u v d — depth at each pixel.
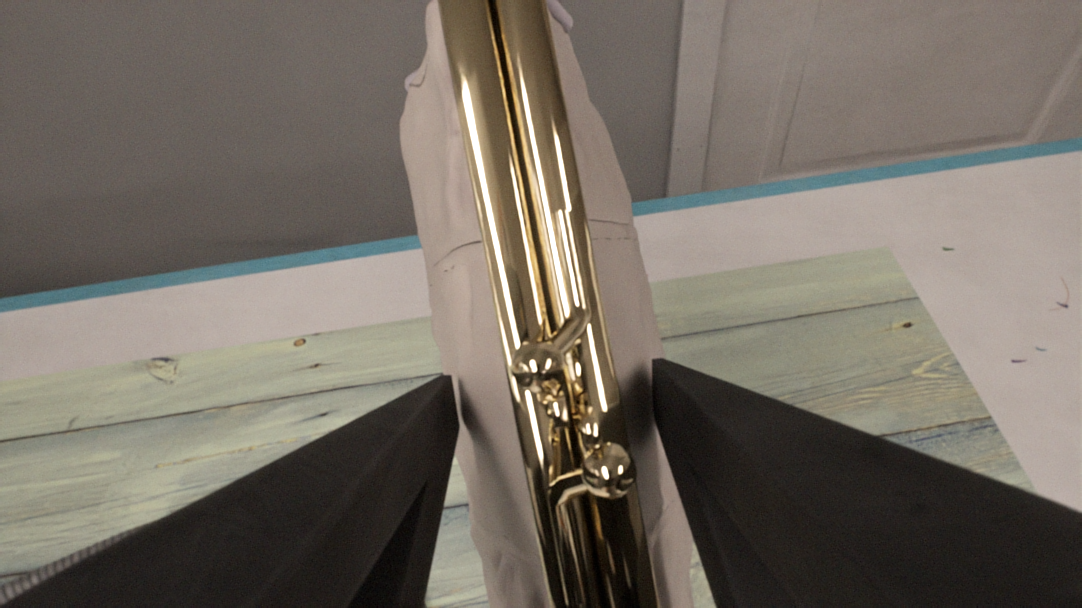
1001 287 0.514
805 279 0.530
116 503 0.457
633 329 0.104
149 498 0.458
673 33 1.069
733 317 0.513
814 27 1.182
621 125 1.194
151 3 0.928
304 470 0.069
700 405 0.079
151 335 0.550
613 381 0.082
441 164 0.104
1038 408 0.451
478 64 0.082
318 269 0.581
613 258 0.101
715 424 0.073
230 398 0.503
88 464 0.477
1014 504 0.050
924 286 0.521
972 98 1.350
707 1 1.018
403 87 1.081
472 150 0.082
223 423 0.490
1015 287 0.513
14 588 0.413
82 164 1.109
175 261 1.303
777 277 0.533
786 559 0.058
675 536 0.109
